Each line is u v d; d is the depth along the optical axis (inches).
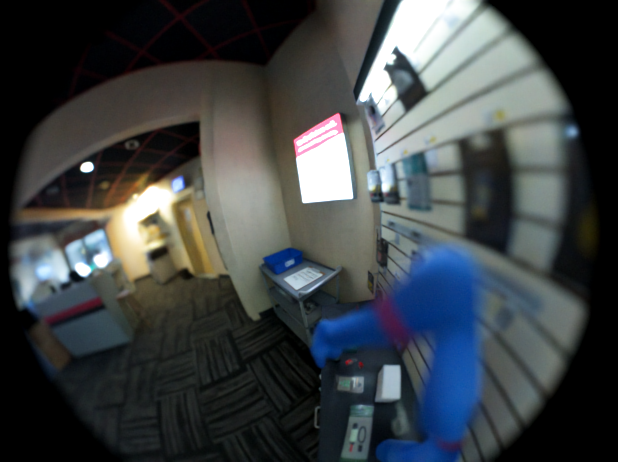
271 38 21.21
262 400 23.73
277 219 62.55
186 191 90.86
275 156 56.31
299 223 57.61
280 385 29.78
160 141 41.93
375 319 5.51
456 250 3.78
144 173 61.42
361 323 6.46
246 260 57.07
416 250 15.07
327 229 45.97
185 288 94.15
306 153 39.50
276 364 38.40
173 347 37.28
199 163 82.86
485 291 4.53
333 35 13.32
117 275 62.54
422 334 3.28
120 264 70.06
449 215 8.87
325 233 47.29
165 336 42.09
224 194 47.62
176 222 100.73
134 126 17.89
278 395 25.99
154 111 21.08
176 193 92.26
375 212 30.26
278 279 44.71
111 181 37.65
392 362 14.91
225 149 43.79
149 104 18.12
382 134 18.33
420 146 10.50
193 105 30.25
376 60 7.66
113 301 28.53
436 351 3.66
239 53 25.80
